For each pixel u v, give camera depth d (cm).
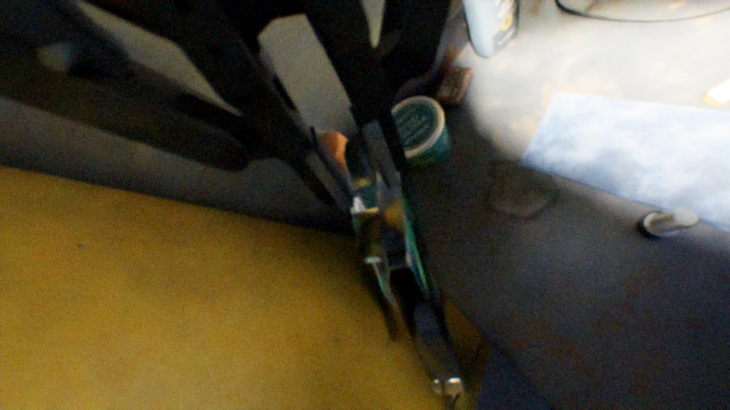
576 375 26.2
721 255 22.4
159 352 17.9
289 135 6.9
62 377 13.6
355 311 40.3
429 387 35.9
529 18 42.4
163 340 18.8
